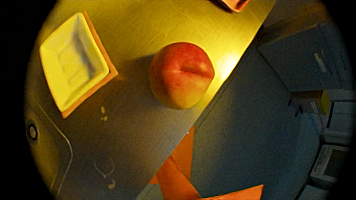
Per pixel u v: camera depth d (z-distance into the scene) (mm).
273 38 1128
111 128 200
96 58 153
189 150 1169
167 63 156
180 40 232
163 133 224
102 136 195
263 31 1380
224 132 1279
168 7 225
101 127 195
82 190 176
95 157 190
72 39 156
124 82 207
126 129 207
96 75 156
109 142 198
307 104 1359
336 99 1180
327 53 727
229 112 1294
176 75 158
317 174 1668
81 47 163
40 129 288
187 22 236
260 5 296
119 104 204
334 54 653
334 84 854
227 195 329
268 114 1449
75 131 180
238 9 251
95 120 192
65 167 167
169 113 227
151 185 1082
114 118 202
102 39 193
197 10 242
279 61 1249
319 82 1011
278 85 1507
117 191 198
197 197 473
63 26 129
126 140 207
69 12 165
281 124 1527
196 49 165
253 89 1381
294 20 959
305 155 1788
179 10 231
